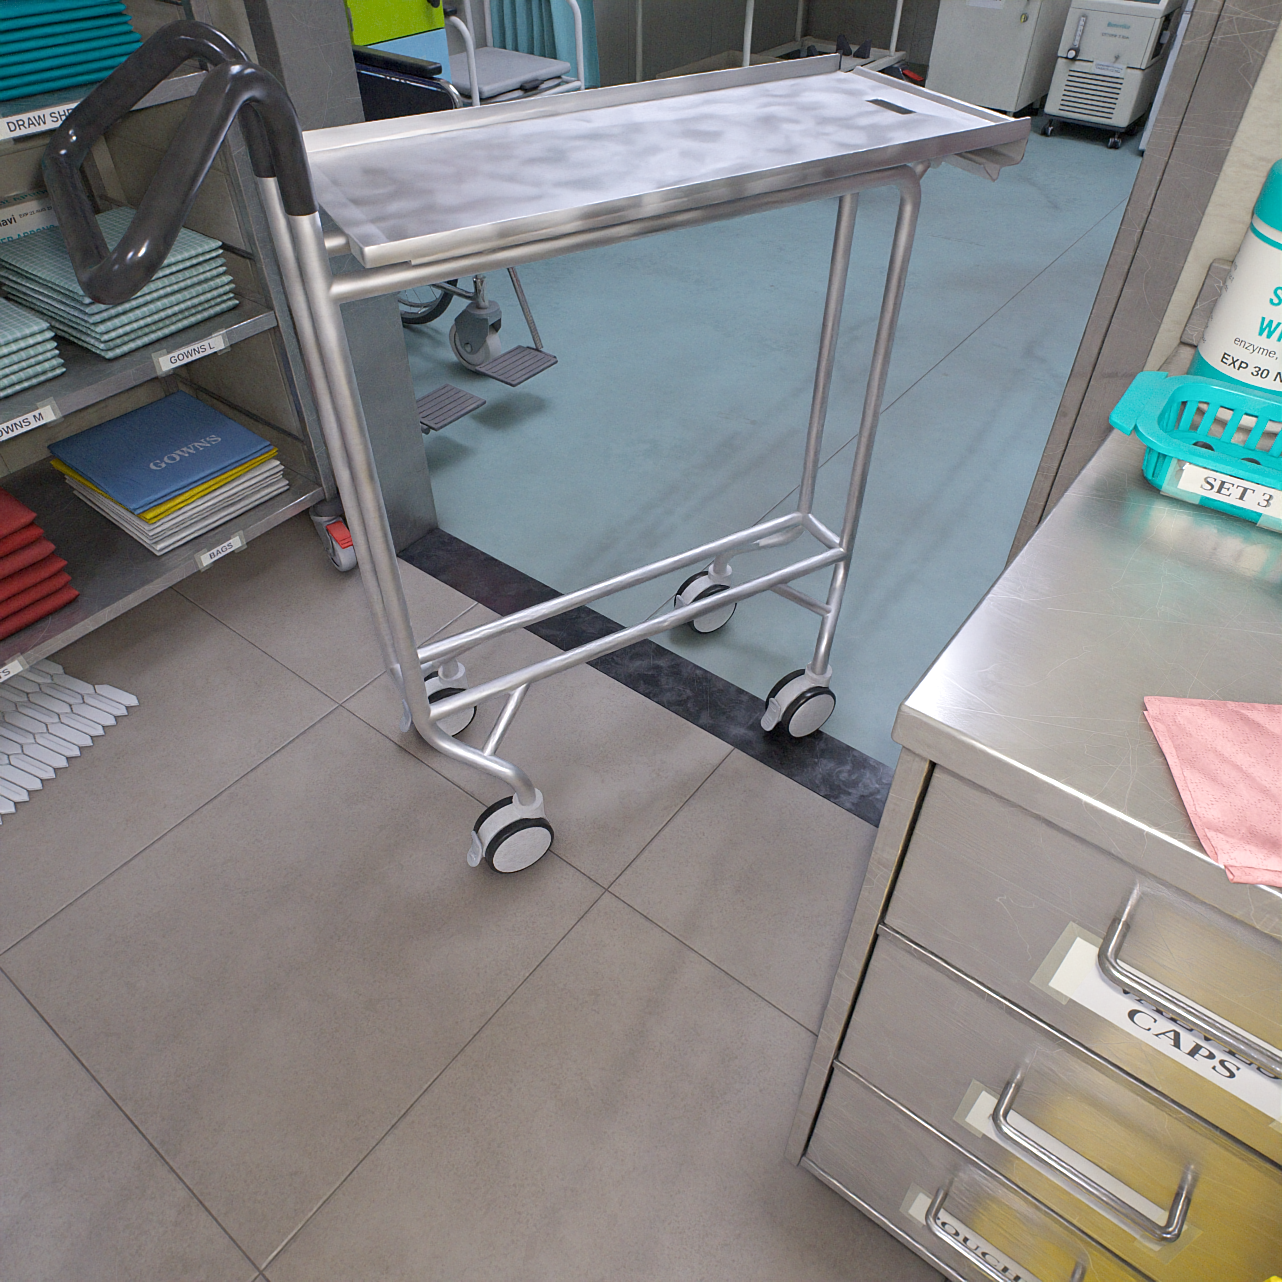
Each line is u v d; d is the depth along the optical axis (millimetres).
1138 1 3629
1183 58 720
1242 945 495
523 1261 1048
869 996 753
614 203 852
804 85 1209
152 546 1651
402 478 1881
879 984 734
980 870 589
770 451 2251
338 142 1014
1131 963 552
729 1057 1212
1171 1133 615
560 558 1953
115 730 1609
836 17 4707
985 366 2562
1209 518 633
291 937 1332
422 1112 1162
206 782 1529
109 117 883
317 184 933
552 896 1380
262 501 1763
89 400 1390
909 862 628
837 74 1250
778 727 1616
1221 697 514
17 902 1370
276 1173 1112
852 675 1710
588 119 1097
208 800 1503
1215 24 699
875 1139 887
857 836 1458
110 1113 1160
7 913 1357
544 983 1283
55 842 1445
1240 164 738
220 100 701
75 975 1290
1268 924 438
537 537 2004
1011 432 2316
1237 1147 580
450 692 1534
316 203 823
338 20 1385
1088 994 590
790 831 1464
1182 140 750
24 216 1571
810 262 3073
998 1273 812
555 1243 1061
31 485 1807
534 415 2368
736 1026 1241
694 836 1457
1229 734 489
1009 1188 779
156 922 1348
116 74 854
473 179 945
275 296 1555
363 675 1706
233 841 1448
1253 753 479
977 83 4033
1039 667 530
